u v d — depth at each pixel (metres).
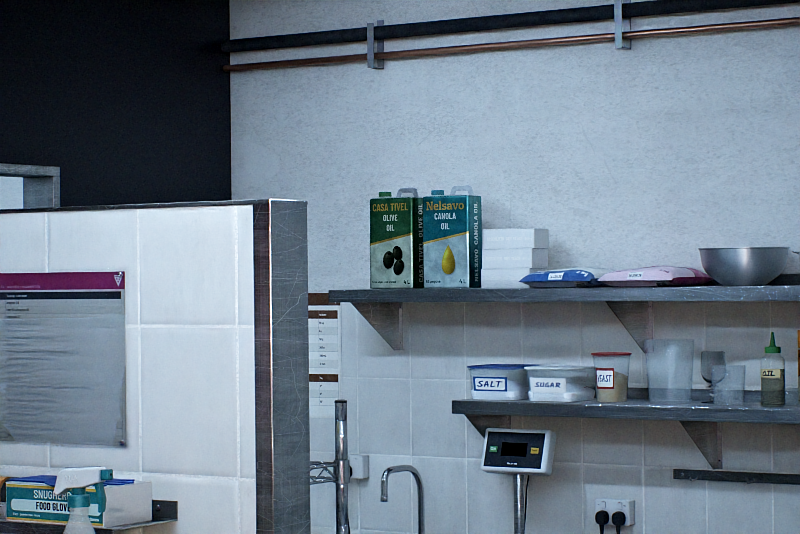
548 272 6.112
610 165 6.329
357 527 6.839
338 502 3.971
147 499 3.421
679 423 6.198
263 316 3.352
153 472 3.482
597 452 6.349
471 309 6.596
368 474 6.805
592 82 6.362
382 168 6.788
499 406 6.216
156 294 3.478
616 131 6.317
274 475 3.344
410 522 6.724
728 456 6.111
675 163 6.209
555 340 6.429
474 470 6.591
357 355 6.839
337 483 3.968
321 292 6.916
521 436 6.274
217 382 3.407
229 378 3.393
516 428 6.506
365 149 6.825
